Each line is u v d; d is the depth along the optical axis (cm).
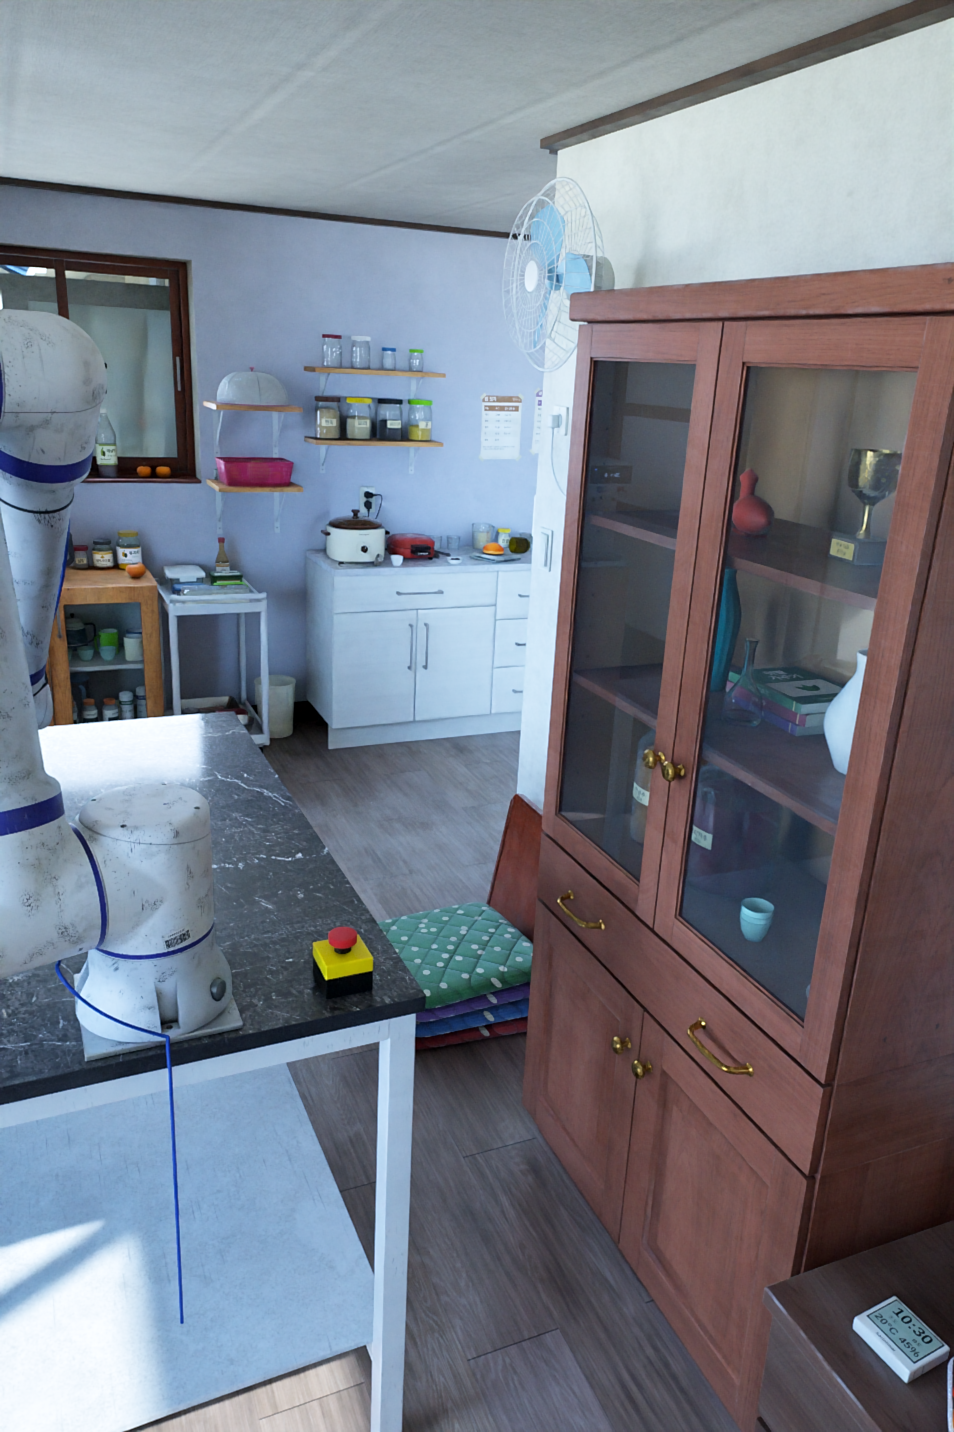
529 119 255.1
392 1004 145.8
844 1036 147.6
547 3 173.1
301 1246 187.4
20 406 118.3
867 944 143.3
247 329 454.1
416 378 489.5
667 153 235.4
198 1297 176.7
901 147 176.1
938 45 168.1
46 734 237.7
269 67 221.2
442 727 505.8
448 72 217.3
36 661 152.0
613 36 188.5
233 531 478.5
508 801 438.3
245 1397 185.5
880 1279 153.6
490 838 403.5
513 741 507.9
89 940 126.0
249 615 493.6
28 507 131.6
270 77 229.3
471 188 361.9
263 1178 202.0
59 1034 135.9
